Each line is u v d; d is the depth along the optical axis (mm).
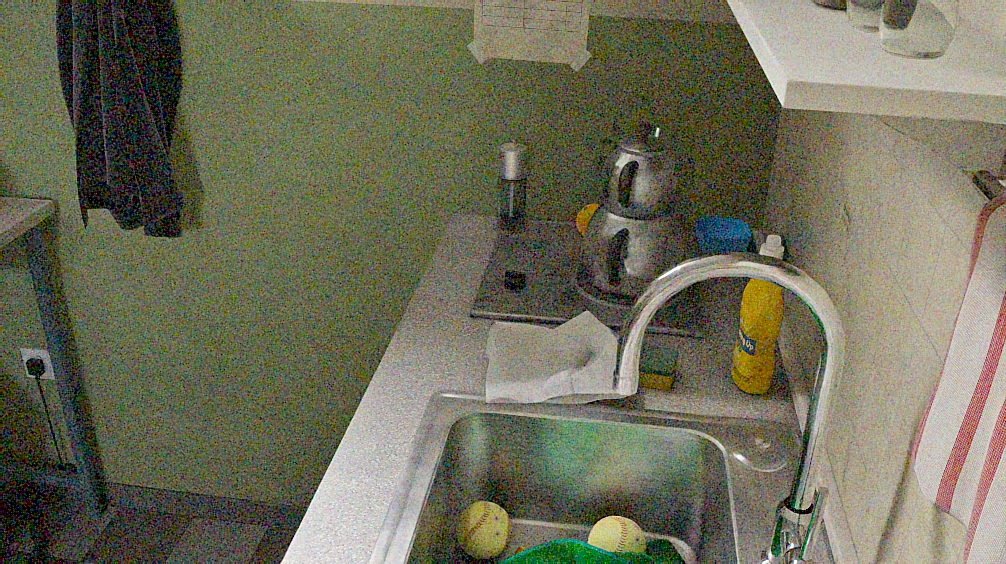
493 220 1786
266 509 2254
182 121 1828
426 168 1800
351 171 1826
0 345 2158
